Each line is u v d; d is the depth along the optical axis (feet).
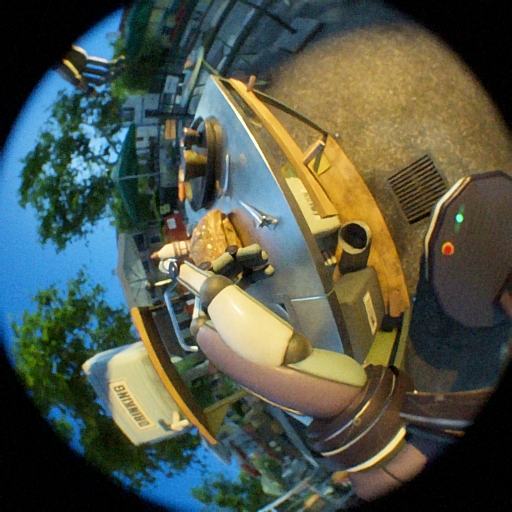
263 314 0.223
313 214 2.001
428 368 1.247
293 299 0.657
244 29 2.164
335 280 2.810
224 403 1.342
